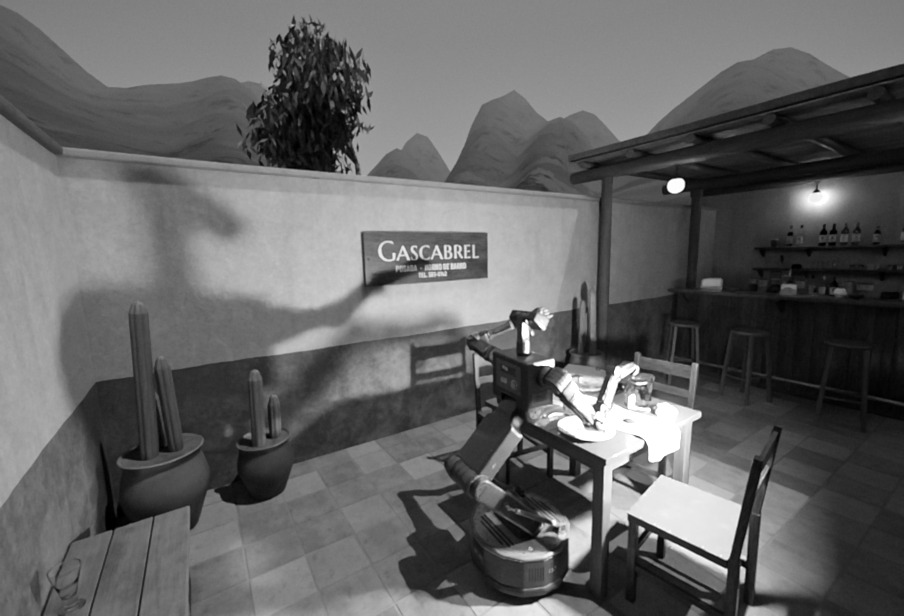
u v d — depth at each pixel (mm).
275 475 2597
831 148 4153
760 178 5150
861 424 3415
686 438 2145
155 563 1571
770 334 4363
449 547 2185
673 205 5707
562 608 1801
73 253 2258
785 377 4293
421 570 2031
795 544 2166
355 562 2094
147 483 2153
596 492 1782
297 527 2374
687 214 6034
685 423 2055
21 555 1288
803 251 5680
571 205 4555
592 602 1829
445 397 3852
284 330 2948
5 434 1289
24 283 1572
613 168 4484
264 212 2784
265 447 2581
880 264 5077
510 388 1874
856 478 2759
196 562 2126
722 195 6447
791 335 4213
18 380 1424
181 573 1517
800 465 2930
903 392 3596
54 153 2121
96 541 1704
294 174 2829
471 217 3788
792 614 1761
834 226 5293
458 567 2048
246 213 2722
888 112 2737
